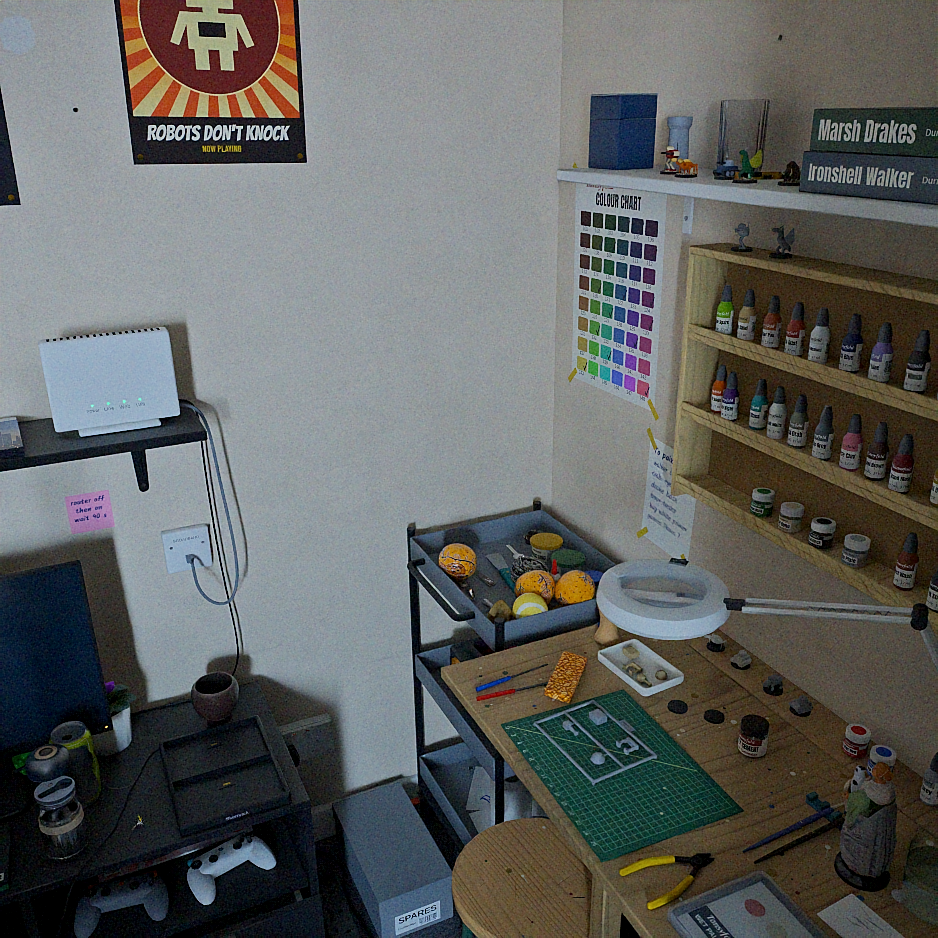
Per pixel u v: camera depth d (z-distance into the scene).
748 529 1.520
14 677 1.527
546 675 1.514
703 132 1.451
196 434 1.521
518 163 1.815
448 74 1.695
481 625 1.662
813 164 1.037
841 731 1.369
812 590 1.409
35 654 1.532
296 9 1.546
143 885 1.626
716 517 1.591
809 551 1.295
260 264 1.667
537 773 1.288
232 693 1.756
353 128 1.655
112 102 1.478
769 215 1.353
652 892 1.095
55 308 1.546
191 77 1.513
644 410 1.733
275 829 1.791
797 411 1.308
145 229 1.564
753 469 1.474
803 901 1.080
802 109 1.262
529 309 1.939
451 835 2.047
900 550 1.234
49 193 1.484
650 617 1.130
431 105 1.701
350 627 2.022
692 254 1.414
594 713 1.392
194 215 1.590
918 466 1.184
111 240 1.547
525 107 1.781
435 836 2.179
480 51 1.705
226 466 1.771
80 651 1.563
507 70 1.740
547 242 1.903
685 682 1.490
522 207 1.851
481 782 2.154
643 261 1.653
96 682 1.590
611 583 1.206
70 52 1.430
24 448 1.456
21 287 1.513
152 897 1.608
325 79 1.605
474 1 1.669
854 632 1.345
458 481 2.011
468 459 2.003
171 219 1.576
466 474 2.014
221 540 1.820
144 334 1.496
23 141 1.444
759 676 1.503
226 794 1.590
